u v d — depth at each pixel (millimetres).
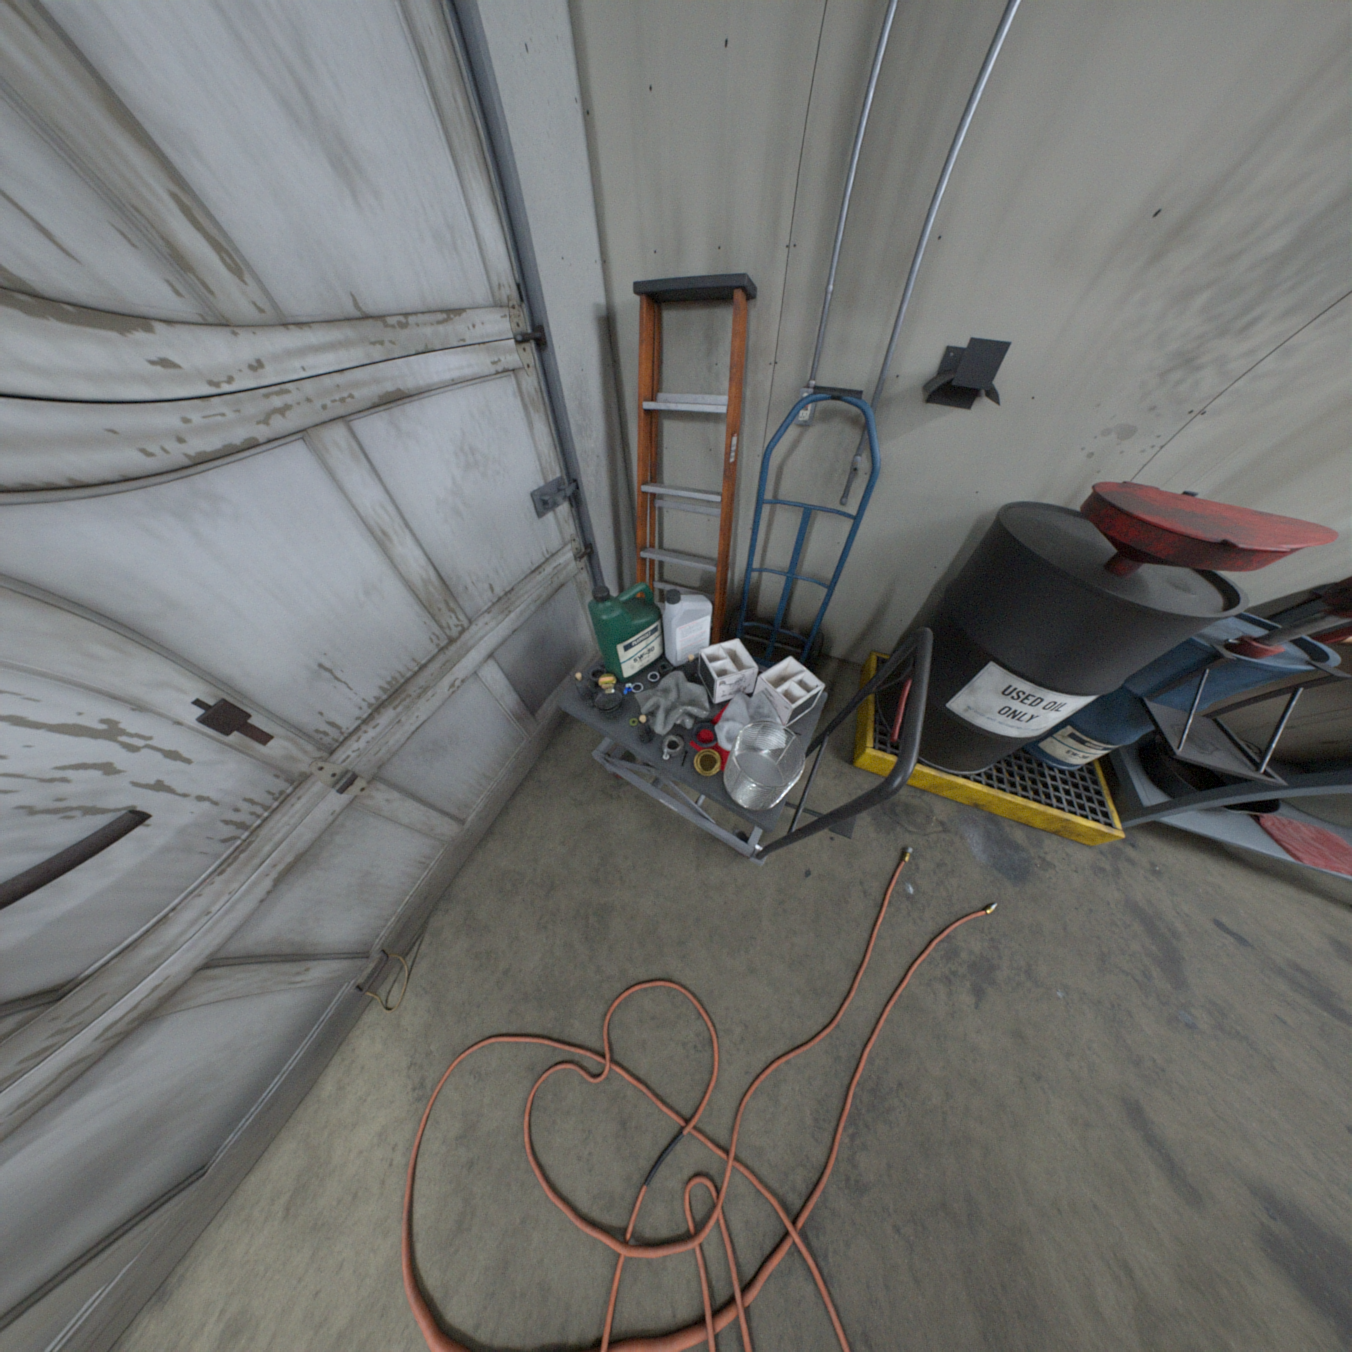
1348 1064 775
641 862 1203
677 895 1130
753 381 1063
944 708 1066
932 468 1028
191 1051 548
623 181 782
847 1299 580
